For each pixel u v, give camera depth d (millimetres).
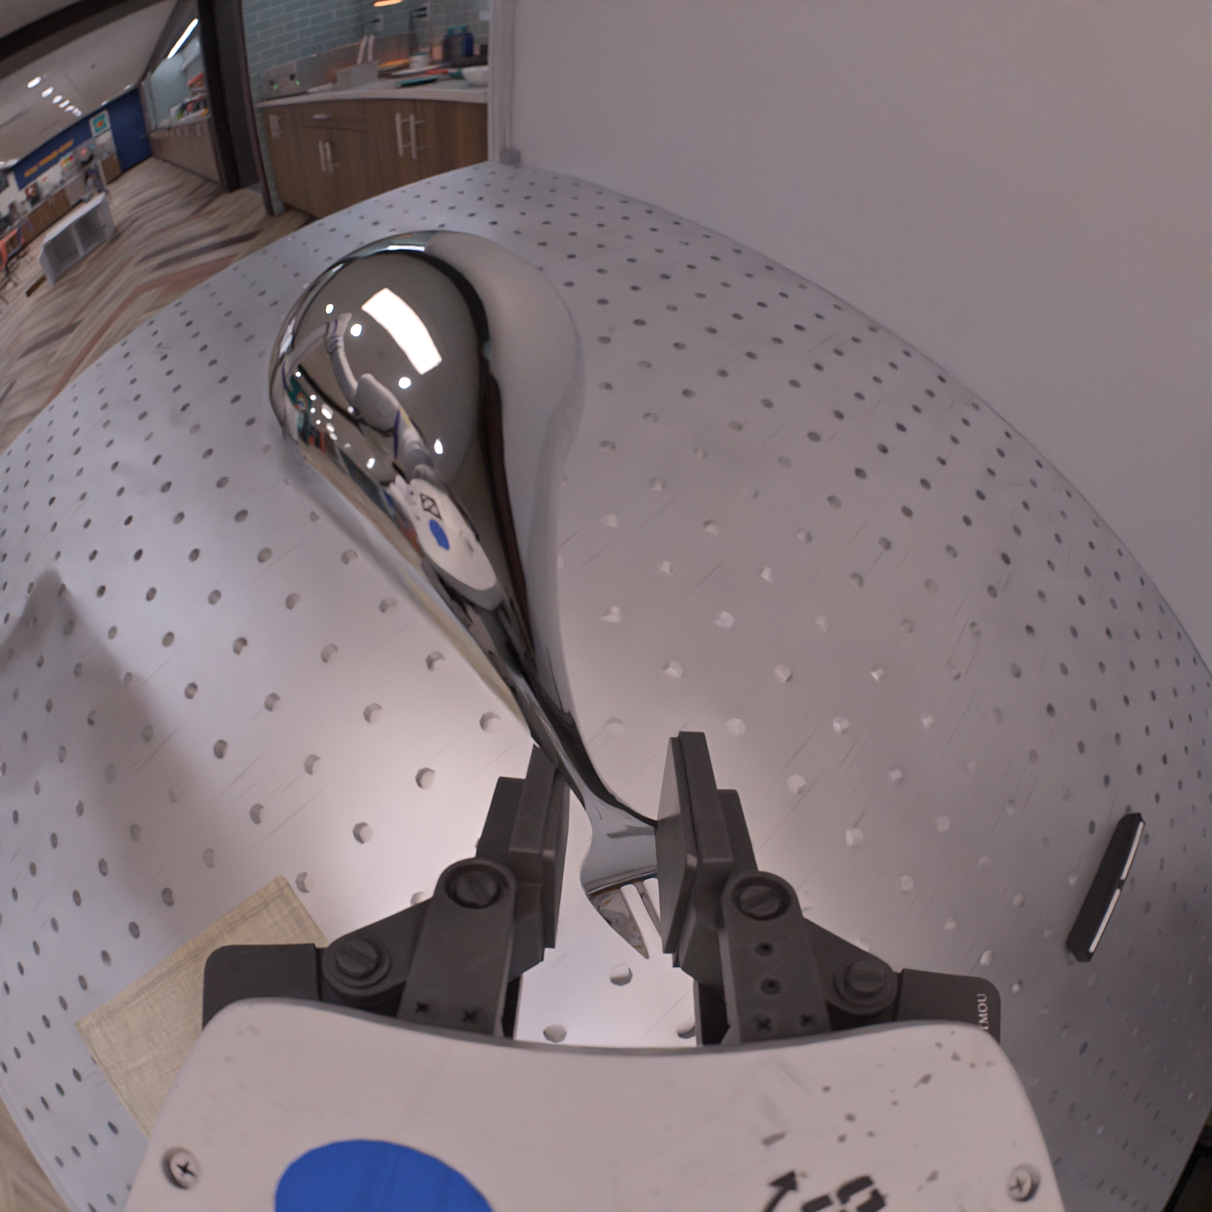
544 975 247
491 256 62
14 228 3171
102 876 224
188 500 367
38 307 2190
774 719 323
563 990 244
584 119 599
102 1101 122
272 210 2256
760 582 367
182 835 253
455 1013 52
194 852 250
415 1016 50
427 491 62
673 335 491
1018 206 315
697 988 78
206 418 411
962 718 331
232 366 447
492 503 67
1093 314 326
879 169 404
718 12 337
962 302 452
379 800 283
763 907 72
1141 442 358
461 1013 52
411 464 61
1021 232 334
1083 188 235
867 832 293
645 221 626
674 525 383
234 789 273
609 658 334
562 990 244
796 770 309
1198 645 381
